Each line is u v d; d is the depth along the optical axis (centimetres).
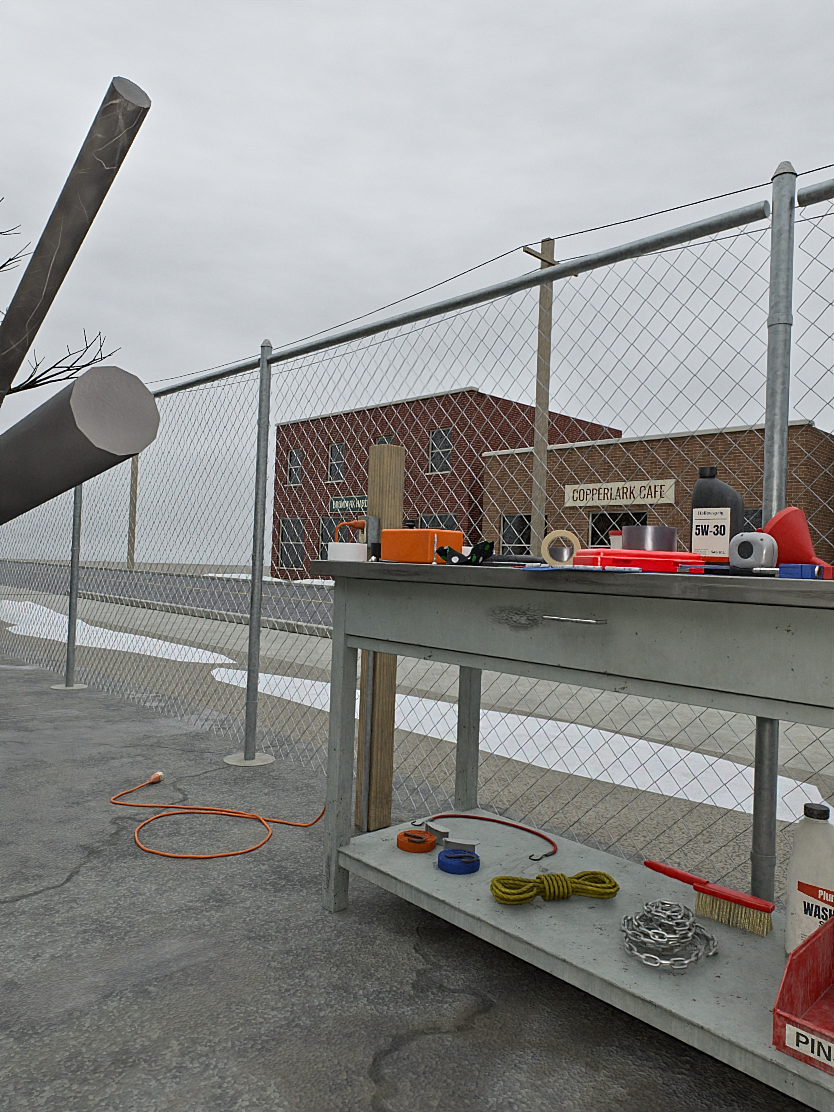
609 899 171.2
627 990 134.9
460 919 164.9
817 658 113.9
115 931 181.7
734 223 187.4
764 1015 128.3
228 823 258.0
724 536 157.7
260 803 280.2
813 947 130.9
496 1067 137.7
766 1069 117.9
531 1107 127.9
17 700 452.1
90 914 189.7
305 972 166.9
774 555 125.8
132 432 26.4
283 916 192.6
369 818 256.4
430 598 174.0
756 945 152.5
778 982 138.9
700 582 122.4
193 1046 140.4
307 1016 150.9
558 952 146.7
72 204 28.6
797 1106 130.6
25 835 240.2
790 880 148.2
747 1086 135.2
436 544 183.7
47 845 232.8
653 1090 133.2
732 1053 121.7
